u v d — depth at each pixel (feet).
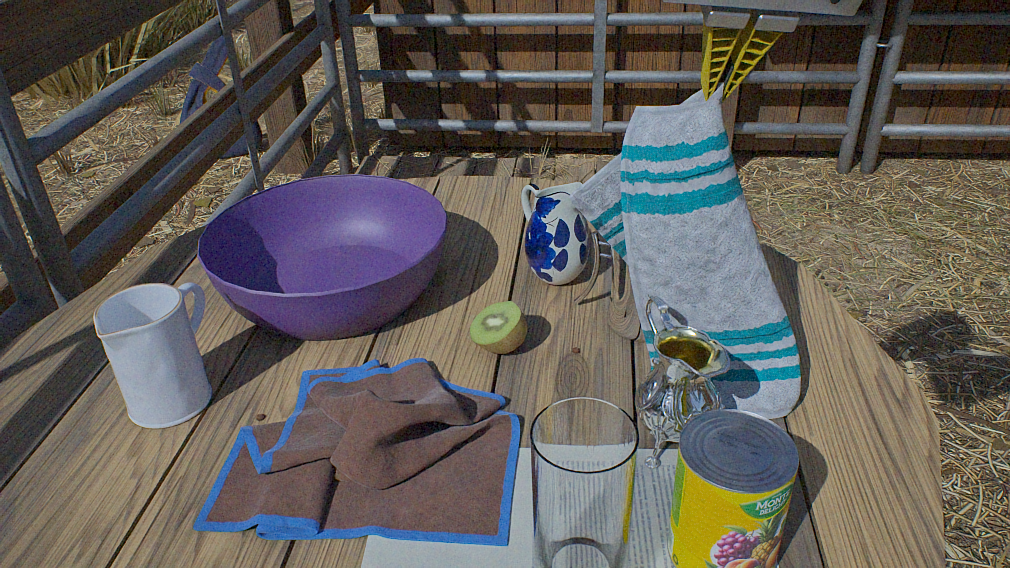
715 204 2.055
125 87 4.426
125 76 4.500
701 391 2.073
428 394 2.316
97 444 2.288
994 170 8.139
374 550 1.943
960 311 6.129
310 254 3.126
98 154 9.281
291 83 7.886
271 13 7.733
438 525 1.991
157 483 2.154
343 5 7.831
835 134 7.987
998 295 6.290
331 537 1.974
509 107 8.559
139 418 2.323
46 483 2.168
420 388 2.374
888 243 7.008
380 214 3.159
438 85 8.549
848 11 1.740
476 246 3.158
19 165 3.640
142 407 2.293
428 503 2.051
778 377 2.273
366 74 8.195
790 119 8.292
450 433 2.208
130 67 11.066
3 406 2.442
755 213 7.549
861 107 7.801
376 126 8.479
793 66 8.000
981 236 7.037
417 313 2.783
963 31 7.643
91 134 9.815
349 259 3.084
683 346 2.139
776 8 1.726
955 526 4.441
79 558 1.954
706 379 2.091
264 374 2.529
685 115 1.998
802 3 1.718
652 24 7.612
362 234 3.177
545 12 7.984
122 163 9.040
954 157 8.429
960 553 4.292
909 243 6.996
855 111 7.826
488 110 8.608
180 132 5.834
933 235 7.097
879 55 7.850
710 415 1.819
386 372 2.460
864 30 7.740
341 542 1.968
